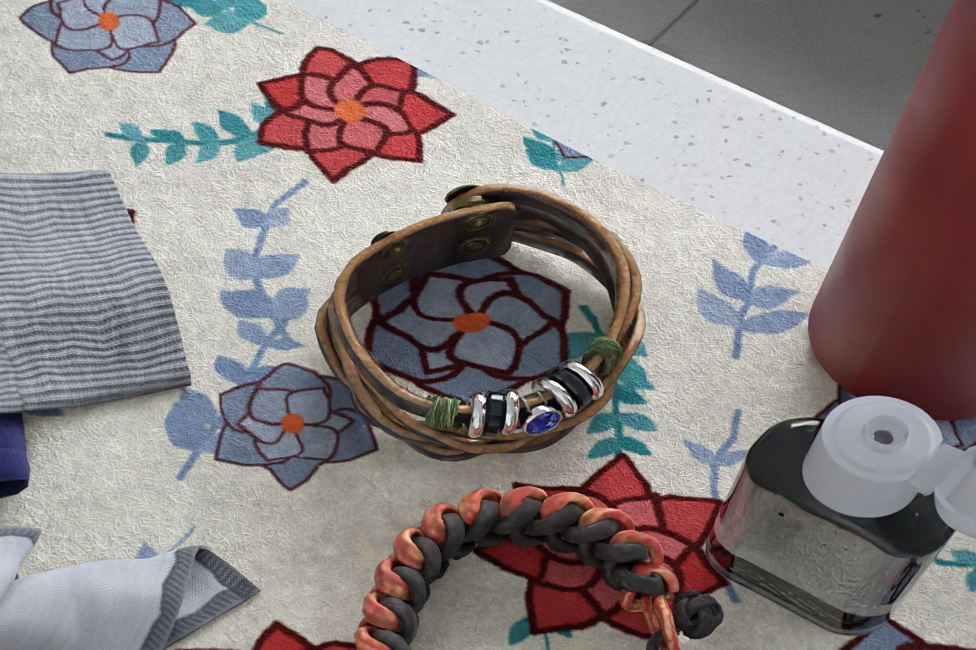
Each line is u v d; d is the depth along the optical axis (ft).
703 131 1.856
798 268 1.765
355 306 1.697
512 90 1.868
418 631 1.552
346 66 1.859
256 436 1.638
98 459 1.617
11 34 1.854
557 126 1.848
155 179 1.774
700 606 1.530
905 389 1.637
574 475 1.636
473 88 1.866
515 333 1.708
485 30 1.906
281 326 1.698
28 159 1.777
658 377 1.694
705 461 1.652
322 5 1.910
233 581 1.562
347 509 1.607
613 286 1.689
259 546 1.584
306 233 1.752
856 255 1.570
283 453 1.631
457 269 1.740
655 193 1.801
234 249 1.738
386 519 1.604
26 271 1.669
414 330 1.703
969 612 1.590
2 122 1.797
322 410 1.655
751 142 1.853
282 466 1.625
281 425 1.645
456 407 1.568
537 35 1.907
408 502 1.613
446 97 1.846
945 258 1.472
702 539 1.612
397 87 1.849
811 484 1.411
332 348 1.638
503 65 1.884
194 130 1.806
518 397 1.579
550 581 1.583
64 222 1.723
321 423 1.648
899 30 5.832
